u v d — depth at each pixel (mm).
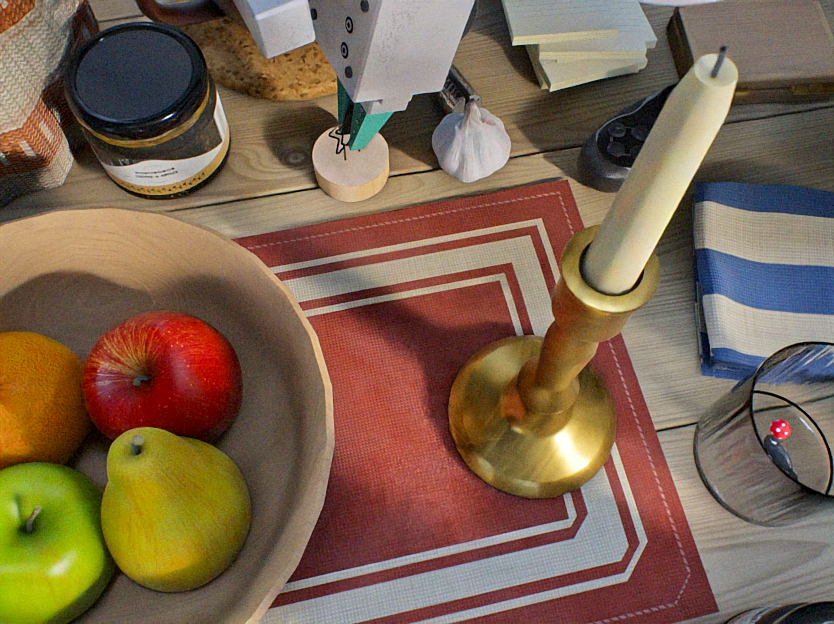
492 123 501
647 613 417
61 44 464
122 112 452
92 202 514
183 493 340
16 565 336
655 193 227
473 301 489
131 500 331
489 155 497
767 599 424
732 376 474
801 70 540
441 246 505
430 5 383
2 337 387
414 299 489
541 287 495
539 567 425
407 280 494
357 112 459
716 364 465
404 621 413
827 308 479
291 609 414
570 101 558
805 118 557
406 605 416
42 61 459
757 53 545
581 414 440
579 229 512
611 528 434
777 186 506
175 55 470
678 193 228
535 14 545
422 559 425
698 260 488
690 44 547
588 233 291
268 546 385
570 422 436
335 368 469
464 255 502
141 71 464
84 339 447
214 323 442
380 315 483
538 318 486
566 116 552
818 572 430
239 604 354
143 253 426
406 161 534
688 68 554
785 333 475
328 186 509
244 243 502
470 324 483
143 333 380
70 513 356
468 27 434
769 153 544
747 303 481
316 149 512
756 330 474
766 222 503
